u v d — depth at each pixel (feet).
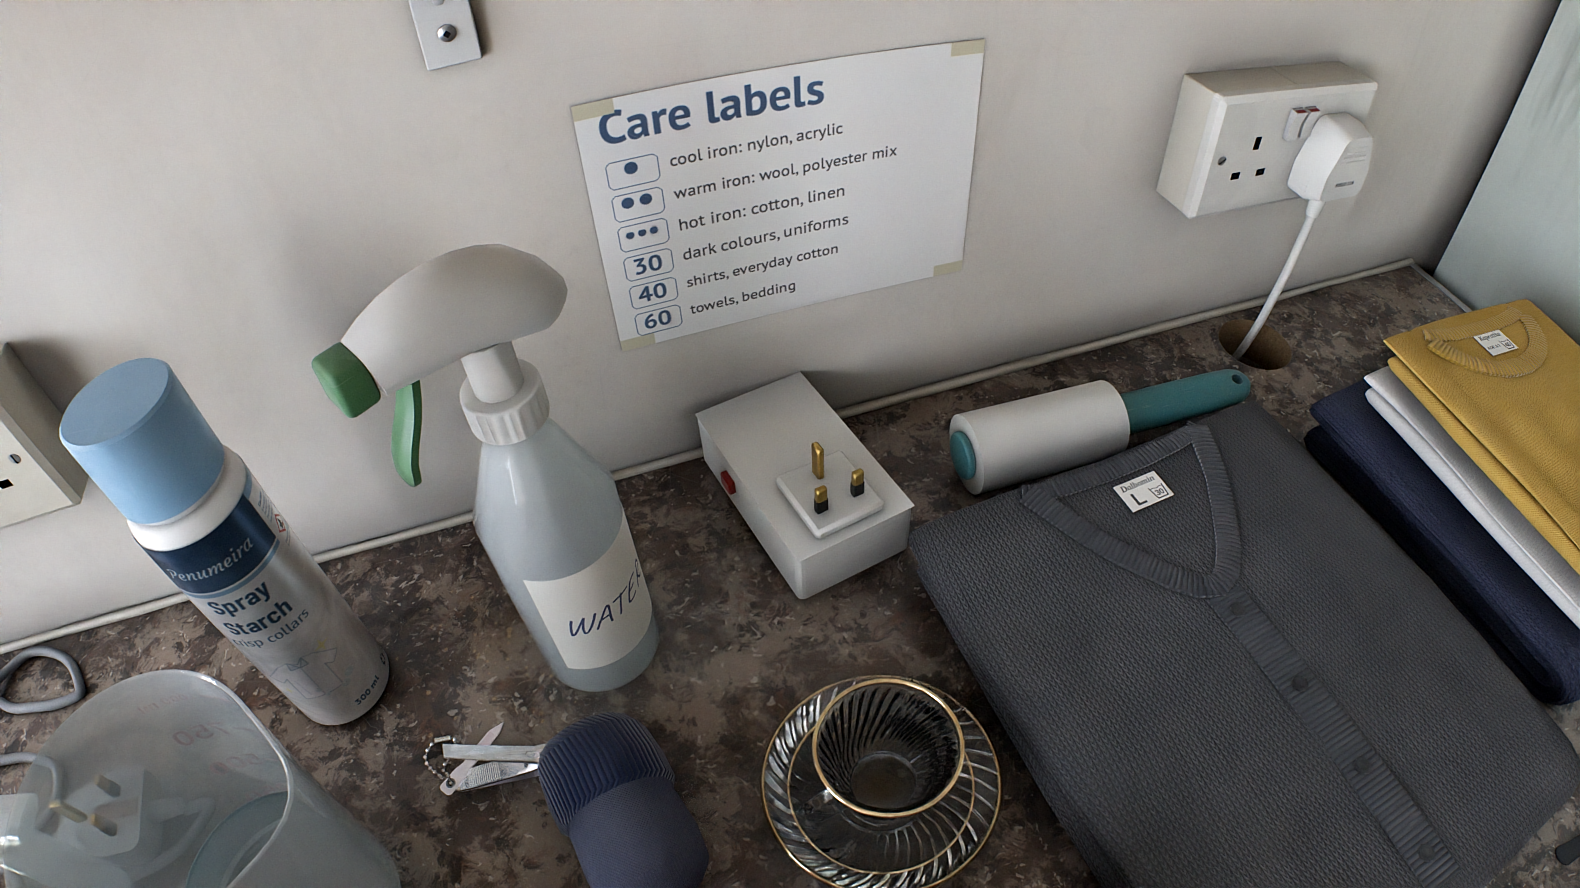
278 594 1.146
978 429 1.633
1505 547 1.375
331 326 1.314
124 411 0.893
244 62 0.982
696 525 1.695
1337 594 1.364
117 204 1.031
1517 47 1.797
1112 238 1.808
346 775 1.331
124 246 1.076
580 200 1.330
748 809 1.306
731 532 1.682
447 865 1.234
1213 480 1.534
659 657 1.497
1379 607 1.348
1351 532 1.462
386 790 1.316
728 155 1.364
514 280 0.928
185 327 1.206
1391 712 1.204
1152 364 1.987
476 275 0.897
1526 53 1.825
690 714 1.421
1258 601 1.367
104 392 0.919
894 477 1.768
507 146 1.220
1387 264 2.261
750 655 1.498
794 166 1.421
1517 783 1.102
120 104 0.944
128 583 1.506
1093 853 1.175
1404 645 1.294
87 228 1.033
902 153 1.474
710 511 1.719
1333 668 1.265
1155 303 2.020
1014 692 1.288
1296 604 1.354
